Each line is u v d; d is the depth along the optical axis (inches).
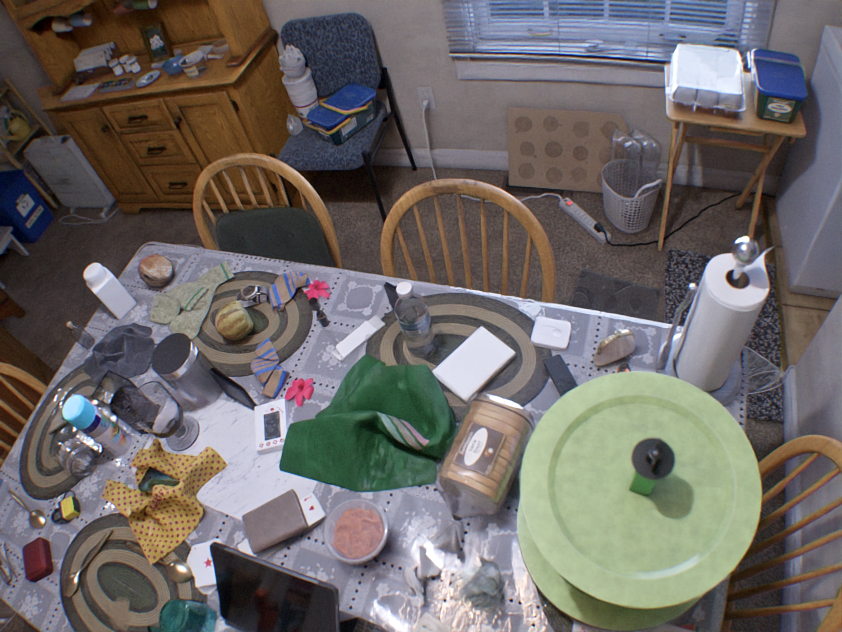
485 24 85.73
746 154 84.54
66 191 131.05
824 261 69.33
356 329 51.29
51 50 96.05
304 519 40.86
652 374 32.54
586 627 33.59
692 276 82.29
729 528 26.54
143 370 54.28
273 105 96.24
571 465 31.03
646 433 31.06
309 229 63.51
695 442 30.04
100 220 124.79
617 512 28.92
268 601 35.49
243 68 84.05
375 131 91.16
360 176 111.84
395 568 38.83
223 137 94.11
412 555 39.14
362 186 109.88
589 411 32.40
